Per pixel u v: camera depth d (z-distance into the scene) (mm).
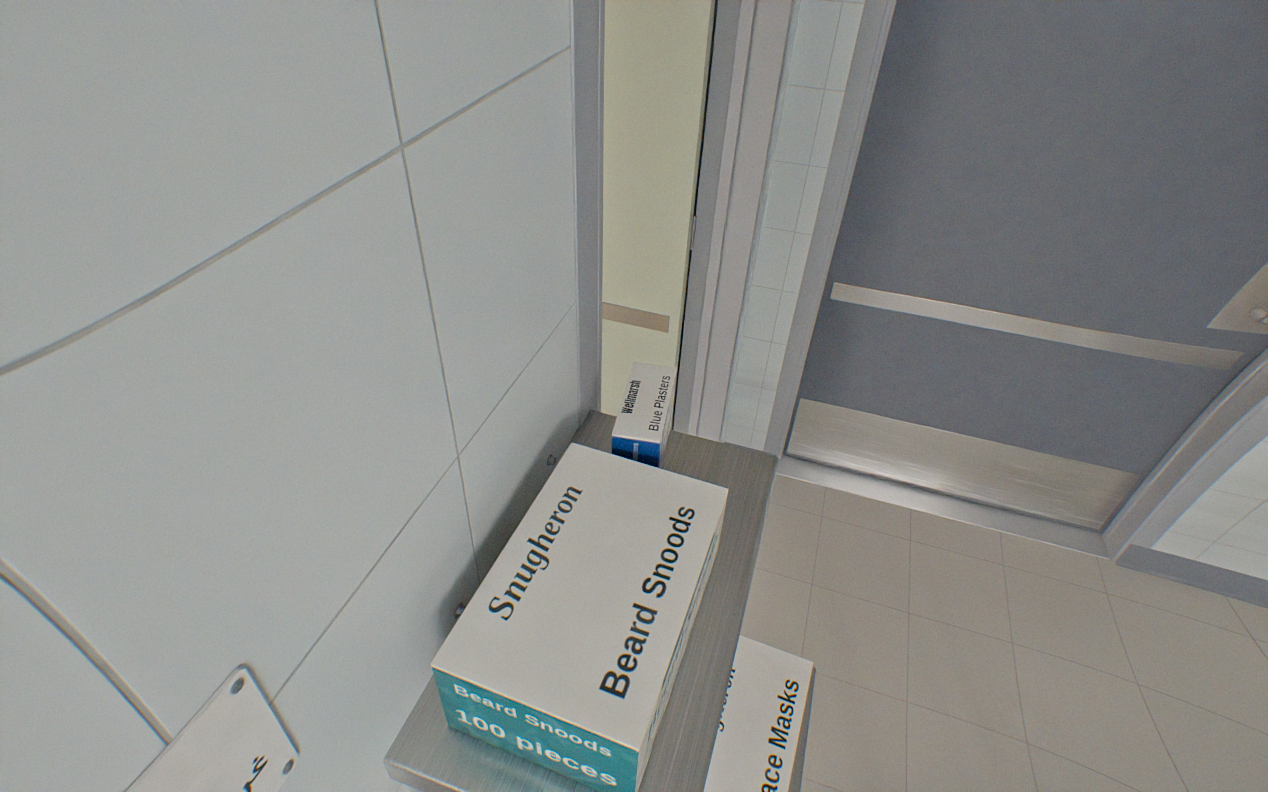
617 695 391
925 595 2219
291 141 250
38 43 177
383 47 286
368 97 284
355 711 388
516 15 384
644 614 431
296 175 256
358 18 268
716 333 2063
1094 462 2268
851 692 1961
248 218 240
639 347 2121
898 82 1798
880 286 2145
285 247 259
